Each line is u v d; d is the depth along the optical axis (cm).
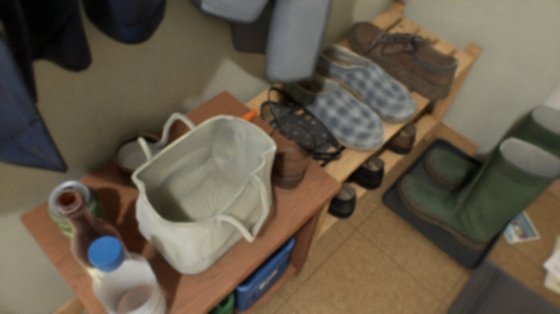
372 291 114.0
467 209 114.5
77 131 69.4
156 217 52.8
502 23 111.3
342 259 118.7
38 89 59.4
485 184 104.9
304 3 60.7
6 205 68.0
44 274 86.4
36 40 46.2
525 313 113.4
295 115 97.5
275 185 76.7
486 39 116.8
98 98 68.3
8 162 40.4
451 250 122.8
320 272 115.9
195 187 74.1
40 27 44.0
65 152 70.3
